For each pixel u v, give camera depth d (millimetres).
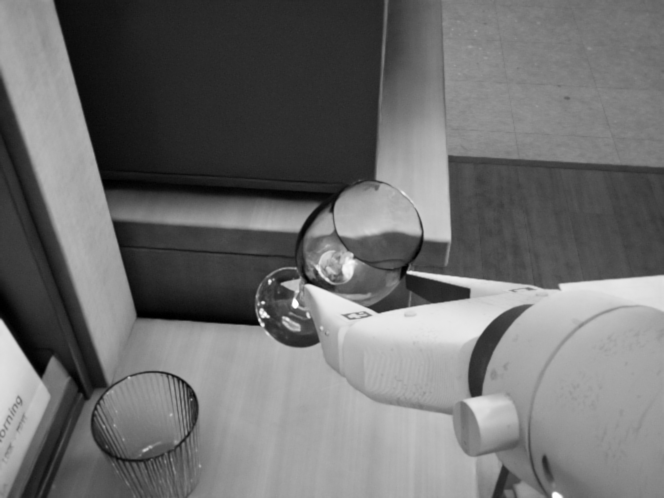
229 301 742
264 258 696
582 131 2357
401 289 707
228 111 634
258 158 666
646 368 205
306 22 571
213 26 581
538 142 2313
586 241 1982
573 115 2424
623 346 218
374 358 306
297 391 673
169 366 693
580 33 2836
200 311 757
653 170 2206
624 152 2275
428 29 948
